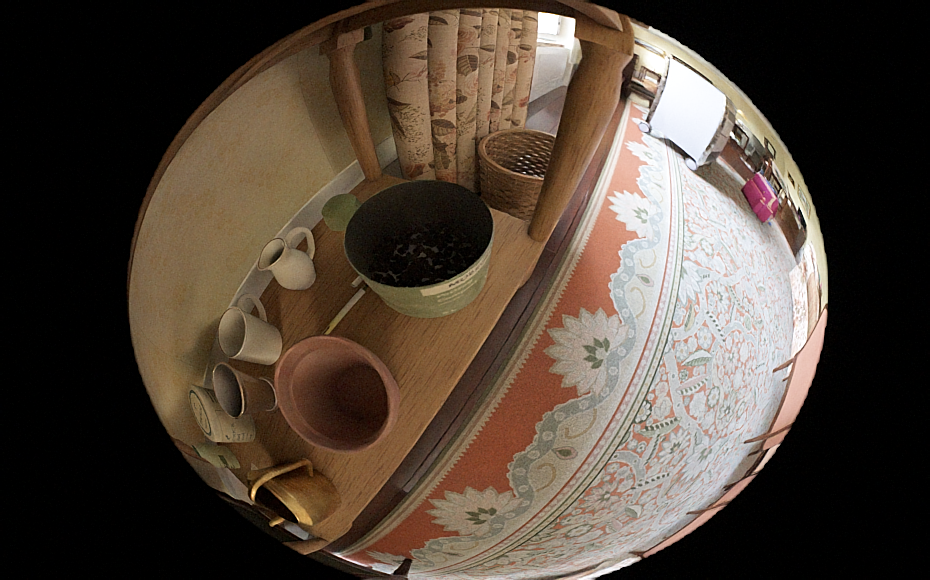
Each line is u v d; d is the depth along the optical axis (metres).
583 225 0.693
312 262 0.354
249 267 0.355
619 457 0.451
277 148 0.268
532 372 0.540
